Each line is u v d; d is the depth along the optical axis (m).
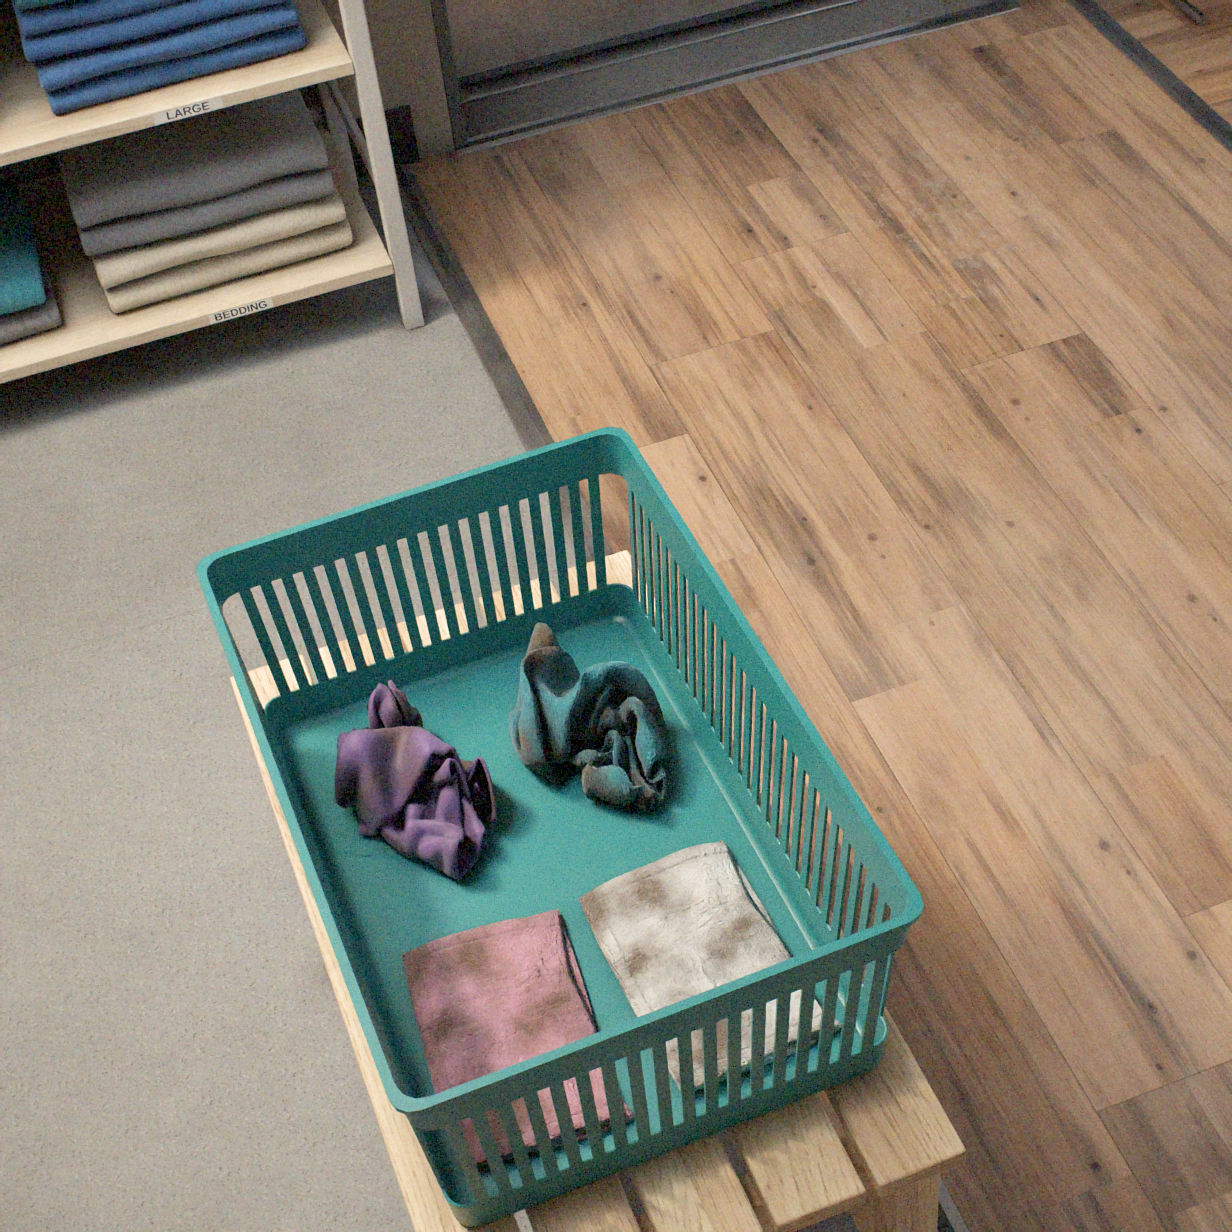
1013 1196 1.958
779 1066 1.514
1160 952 2.138
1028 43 3.416
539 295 3.028
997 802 2.296
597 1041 1.377
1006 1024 2.093
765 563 2.594
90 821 2.384
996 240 3.034
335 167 3.096
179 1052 2.150
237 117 2.865
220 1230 2.001
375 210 3.221
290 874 2.306
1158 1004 2.094
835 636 2.495
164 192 2.774
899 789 2.320
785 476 2.705
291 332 3.015
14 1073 2.148
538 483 1.823
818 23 3.514
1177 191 3.086
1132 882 2.204
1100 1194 1.952
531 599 1.900
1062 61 3.368
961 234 3.051
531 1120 1.428
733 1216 1.508
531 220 3.166
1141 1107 2.013
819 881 1.626
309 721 1.885
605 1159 1.513
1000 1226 1.938
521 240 3.131
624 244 3.101
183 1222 2.010
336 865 1.766
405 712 1.814
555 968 1.655
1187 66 3.329
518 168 3.271
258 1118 2.087
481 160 3.296
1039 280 2.958
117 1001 2.202
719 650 1.707
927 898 2.212
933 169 3.176
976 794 2.306
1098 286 2.937
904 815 2.294
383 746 1.758
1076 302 2.915
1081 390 2.779
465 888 1.738
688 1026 1.419
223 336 3.022
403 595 1.842
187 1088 2.118
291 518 2.727
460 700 1.890
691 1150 1.550
